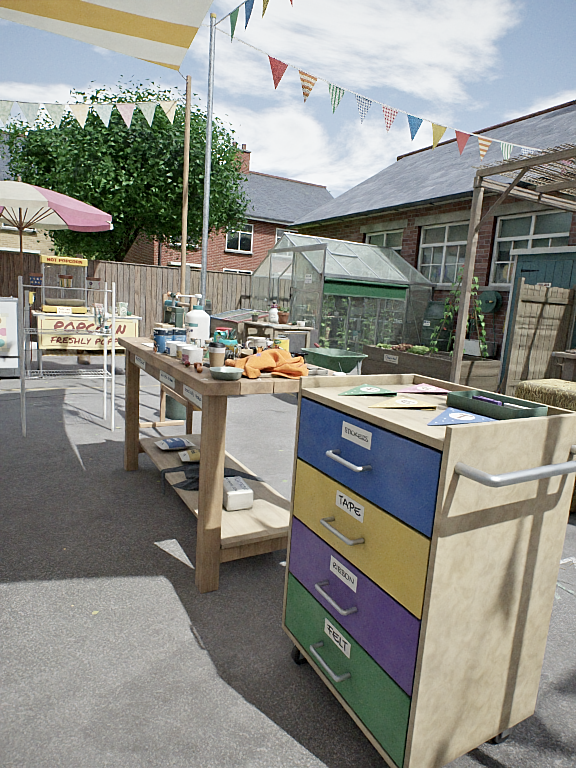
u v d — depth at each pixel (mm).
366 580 1117
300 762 1165
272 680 1408
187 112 3833
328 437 1238
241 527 1940
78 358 6776
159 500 2559
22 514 2304
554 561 1144
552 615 1804
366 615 1120
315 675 1438
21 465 2912
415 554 977
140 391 5225
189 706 1301
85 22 2810
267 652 1518
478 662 1065
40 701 1285
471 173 8792
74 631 1552
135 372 2853
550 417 1035
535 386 2835
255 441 3710
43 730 1203
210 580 1796
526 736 1279
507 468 990
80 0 2534
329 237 11851
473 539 977
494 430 948
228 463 2663
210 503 1738
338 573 1213
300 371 1793
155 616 1650
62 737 1188
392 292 8207
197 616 1664
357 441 1133
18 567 1877
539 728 1307
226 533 1883
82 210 7031
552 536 1120
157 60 3374
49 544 2057
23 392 3380
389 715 1059
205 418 1696
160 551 2061
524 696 1189
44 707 1268
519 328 5675
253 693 1358
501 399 1238
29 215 8510
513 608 1095
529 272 6682
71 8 2637
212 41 4090
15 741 1169
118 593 1760
